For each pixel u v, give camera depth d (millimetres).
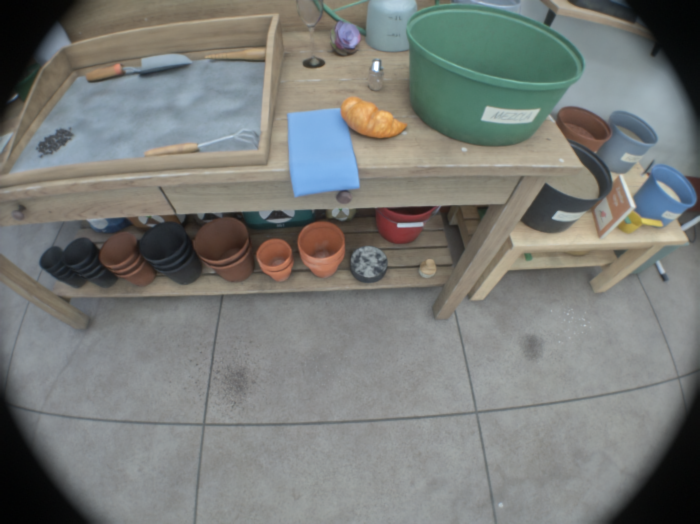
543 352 1273
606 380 1203
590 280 1453
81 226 1349
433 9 638
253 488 1016
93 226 1278
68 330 1292
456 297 1162
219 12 815
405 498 1007
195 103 676
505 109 525
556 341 1297
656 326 1323
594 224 1024
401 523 966
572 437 1095
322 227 1158
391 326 1332
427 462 1067
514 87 478
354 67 765
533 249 995
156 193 653
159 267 1045
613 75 1024
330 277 1226
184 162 557
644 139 1107
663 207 947
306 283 1211
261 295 1401
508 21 652
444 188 687
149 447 1068
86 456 1031
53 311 1132
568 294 1414
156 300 1381
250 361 1249
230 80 725
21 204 640
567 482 1012
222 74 741
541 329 1326
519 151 607
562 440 1091
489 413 1151
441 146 609
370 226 1358
